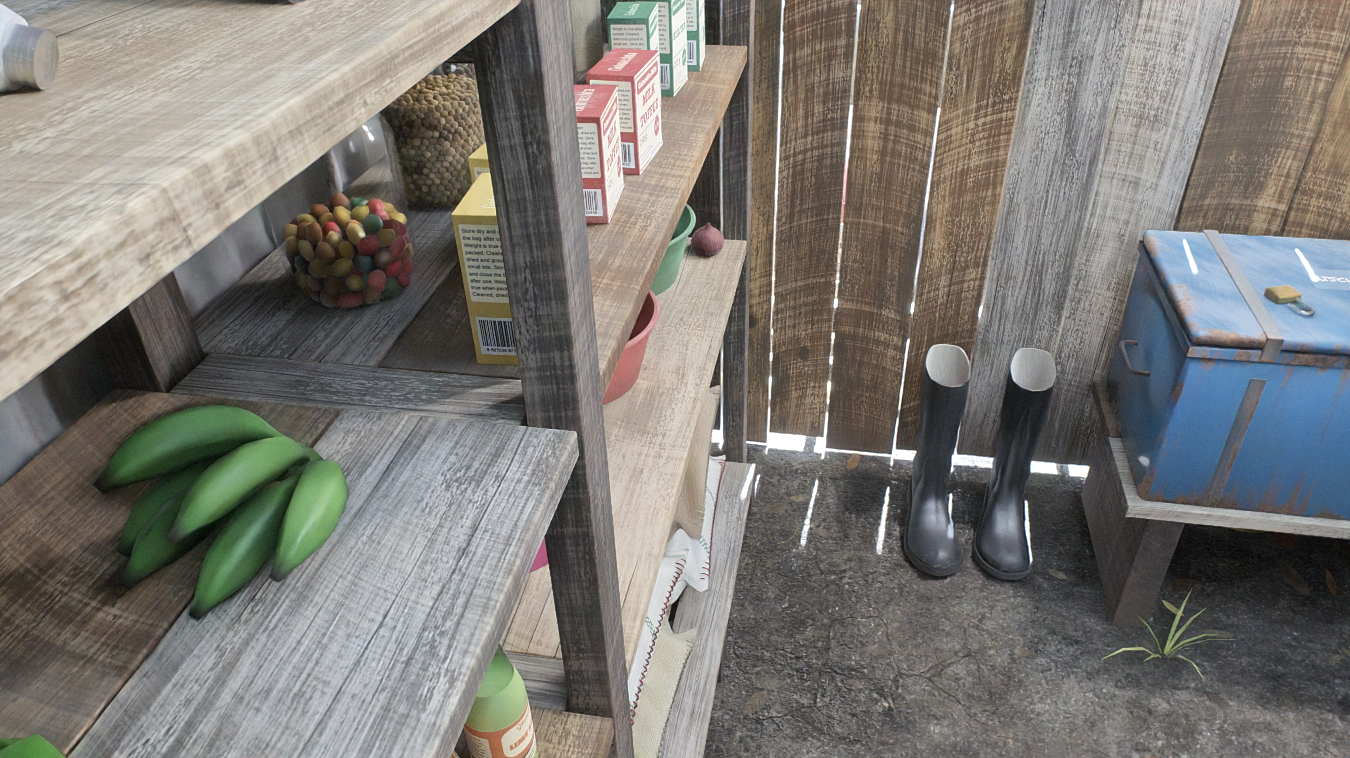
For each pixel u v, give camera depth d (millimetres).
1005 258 1860
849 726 1627
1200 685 1675
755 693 1686
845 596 1868
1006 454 1926
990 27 1626
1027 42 1628
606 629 874
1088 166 1728
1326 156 1643
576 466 754
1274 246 1652
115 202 266
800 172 1838
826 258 1932
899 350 2023
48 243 246
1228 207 1723
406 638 568
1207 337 1433
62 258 243
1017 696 1667
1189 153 1682
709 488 1817
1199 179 1705
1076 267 1852
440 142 1022
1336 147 1632
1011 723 1623
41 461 720
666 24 1318
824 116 1767
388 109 1013
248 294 926
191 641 570
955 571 1895
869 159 1798
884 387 2084
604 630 866
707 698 1576
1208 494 1594
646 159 1158
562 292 662
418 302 904
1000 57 1650
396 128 1022
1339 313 1466
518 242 645
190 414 613
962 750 1583
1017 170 1757
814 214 1882
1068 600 1843
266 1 464
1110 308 1878
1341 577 1871
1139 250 1735
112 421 760
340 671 549
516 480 684
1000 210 1814
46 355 241
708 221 1935
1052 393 2014
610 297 899
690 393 1384
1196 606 1822
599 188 1008
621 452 1277
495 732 799
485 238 740
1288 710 1628
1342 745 1570
